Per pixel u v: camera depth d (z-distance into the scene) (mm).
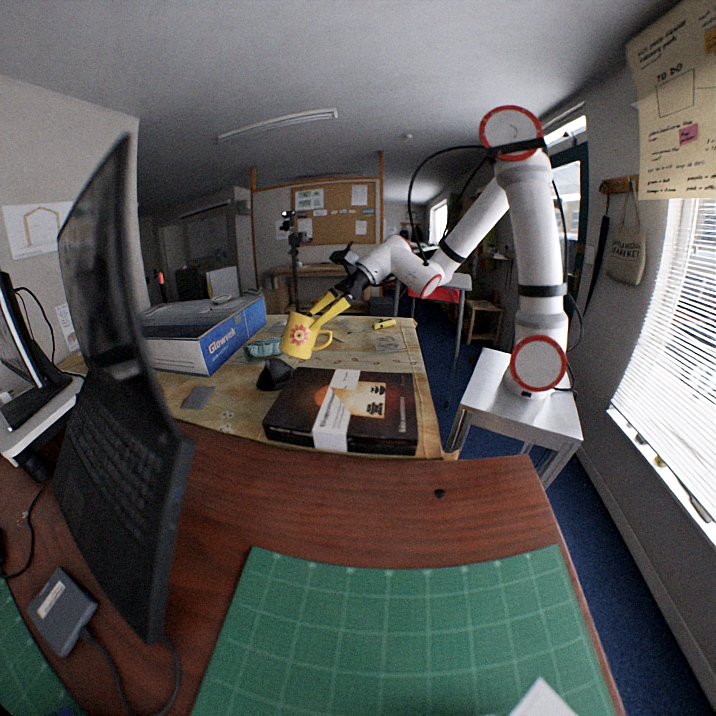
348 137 2084
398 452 408
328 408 465
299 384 540
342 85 1061
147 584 94
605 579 336
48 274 538
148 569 103
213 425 455
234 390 588
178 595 130
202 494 290
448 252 567
